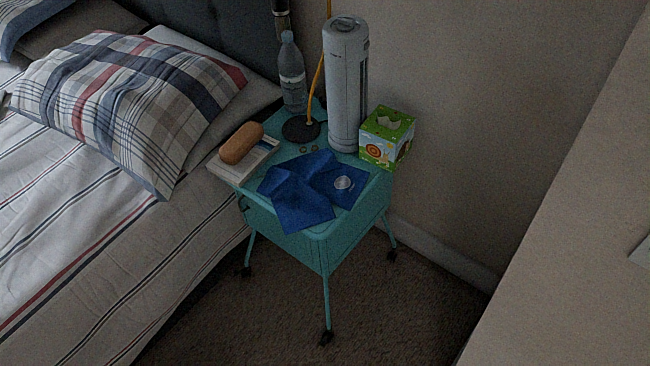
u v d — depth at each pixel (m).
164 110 1.373
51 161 1.501
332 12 1.373
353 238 1.510
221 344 1.742
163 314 1.533
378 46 1.344
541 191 1.307
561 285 0.802
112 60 1.550
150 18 1.940
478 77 1.193
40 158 1.511
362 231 1.545
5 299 1.211
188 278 1.570
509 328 1.003
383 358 1.681
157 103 1.379
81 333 1.300
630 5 0.870
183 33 1.844
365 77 1.207
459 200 1.565
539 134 1.187
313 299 1.833
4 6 1.754
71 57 1.590
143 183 1.409
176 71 1.455
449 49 1.193
